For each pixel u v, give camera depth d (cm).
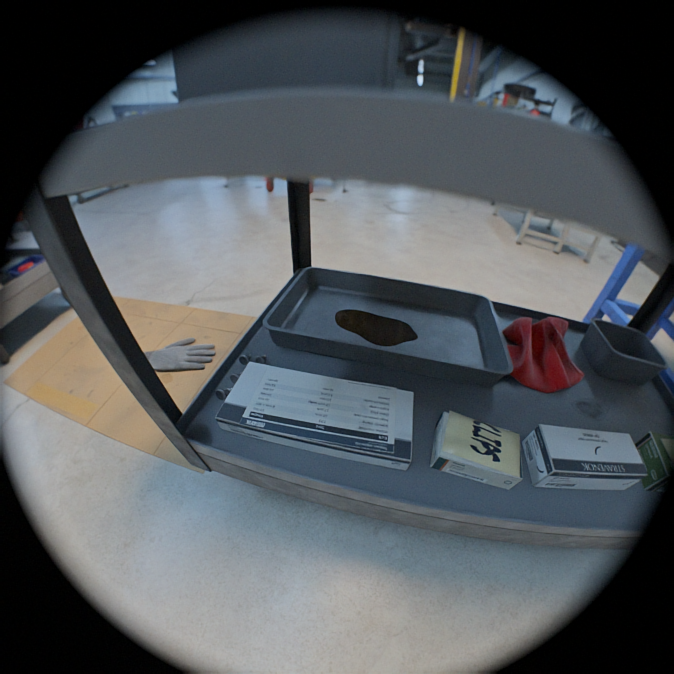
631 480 27.2
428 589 37.3
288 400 36.5
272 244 136.1
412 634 32.4
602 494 29.3
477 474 30.7
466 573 38.8
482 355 49.1
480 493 30.7
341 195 229.0
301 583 37.8
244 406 35.5
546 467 29.1
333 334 51.8
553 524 25.3
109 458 50.0
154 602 32.8
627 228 6.9
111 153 9.3
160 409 26.4
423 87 1727.5
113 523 40.8
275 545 41.9
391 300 61.7
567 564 37.9
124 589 33.2
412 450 35.0
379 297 62.2
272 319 48.5
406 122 7.1
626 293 126.1
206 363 71.7
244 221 165.9
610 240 212.4
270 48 12.0
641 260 175.9
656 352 42.9
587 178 6.5
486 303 55.6
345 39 11.1
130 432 54.7
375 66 11.9
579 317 100.1
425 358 40.9
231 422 33.8
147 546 39.1
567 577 36.2
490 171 7.4
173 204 209.8
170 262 120.0
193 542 40.8
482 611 34.2
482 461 29.6
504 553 40.7
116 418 56.9
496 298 105.6
